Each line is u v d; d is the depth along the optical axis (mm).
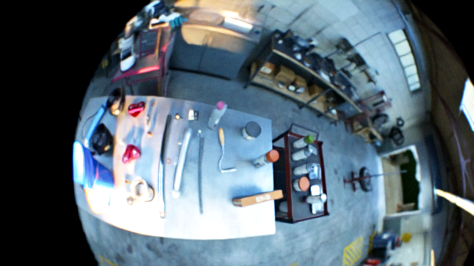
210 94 1652
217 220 675
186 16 603
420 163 3679
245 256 1463
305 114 2759
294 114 2555
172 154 598
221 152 778
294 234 1964
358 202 3366
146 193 425
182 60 1157
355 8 750
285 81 2235
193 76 1510
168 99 605
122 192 349
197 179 663
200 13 726
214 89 1700
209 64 1401
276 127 2221
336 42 1560
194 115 693
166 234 476
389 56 1476
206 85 1629
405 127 4145
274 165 1456
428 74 1295
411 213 3707
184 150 607
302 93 2510
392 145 4947
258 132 862
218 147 773
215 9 790
